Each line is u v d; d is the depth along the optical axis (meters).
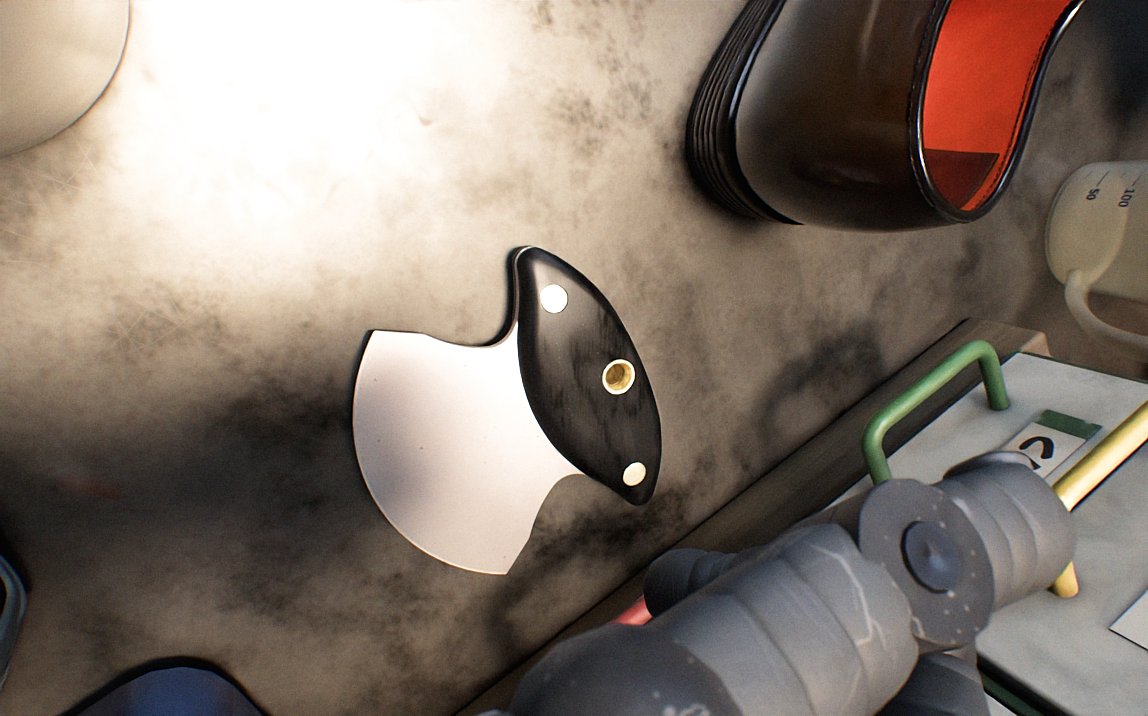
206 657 0.243
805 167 0.220
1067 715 0.188
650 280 0.283
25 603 0.205
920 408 0.319
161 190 0.210
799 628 0.055
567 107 0.254
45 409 0.210
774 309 0.310
